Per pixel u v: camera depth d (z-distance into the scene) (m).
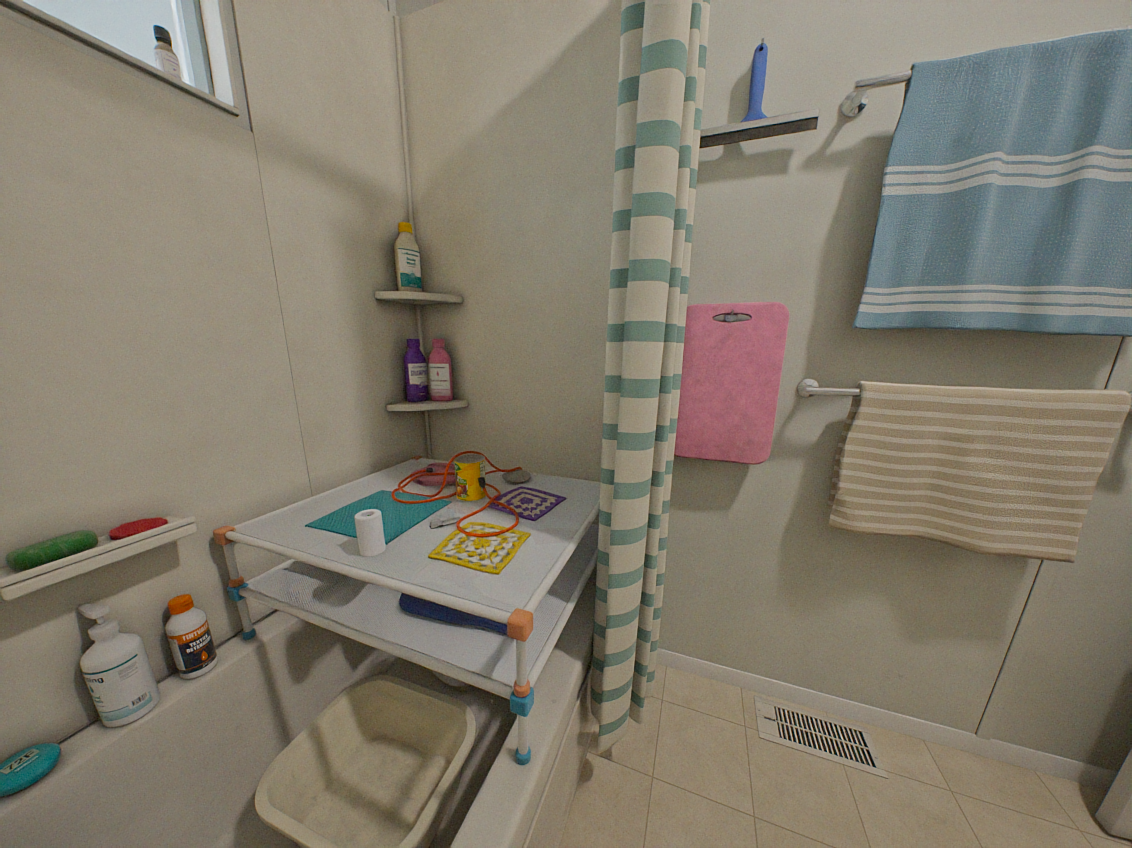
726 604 1.128
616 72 0.909
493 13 0.978
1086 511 0.721
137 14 0.666
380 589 0.800
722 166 0.883
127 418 0.645
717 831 0.813
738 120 0.852
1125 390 0.721
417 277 1.169
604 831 0.813
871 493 0.842
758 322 0.893
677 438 1.007
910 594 0.943
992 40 0.684
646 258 0.560
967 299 0.710
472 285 1.183
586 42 0.917
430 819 0.651
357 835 0.738
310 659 0.925
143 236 0.641
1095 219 0.631
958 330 0.797
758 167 0.859
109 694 0.609
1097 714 0.856
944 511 0.813
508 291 1.143
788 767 0.940
